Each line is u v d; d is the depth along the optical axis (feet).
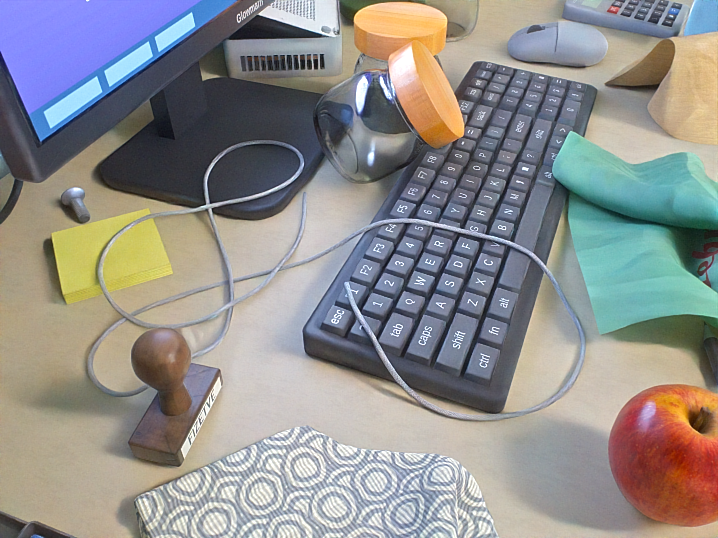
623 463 1.056
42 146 1.154
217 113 2.101
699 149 2.013
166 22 1.406
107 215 1.764
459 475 1.142
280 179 1.823
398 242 1.585
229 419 1.276
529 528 1.112
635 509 1.138
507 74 2.229
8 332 1.447
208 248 1.661
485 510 1.126
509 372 1.309
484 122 1.983
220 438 1.244
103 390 1.315
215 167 1.867
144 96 1.386
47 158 1.170
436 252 1.541
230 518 1.103
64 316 1.483
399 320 1.371
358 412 1.289
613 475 1.112
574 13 2.743
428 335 1.344
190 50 1.509
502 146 1.889
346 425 1.266
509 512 1.134
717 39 2.056
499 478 1.182
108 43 1.256
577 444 1.235
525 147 1.895
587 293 1.539
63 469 1.195
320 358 1.391
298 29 2.276
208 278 1.578
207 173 1.825
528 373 1.361
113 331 1.449
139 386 1.336
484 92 2.163
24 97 1.096
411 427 1.263
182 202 1.779
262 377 1.353
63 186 1.865
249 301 1.519
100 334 1.443
